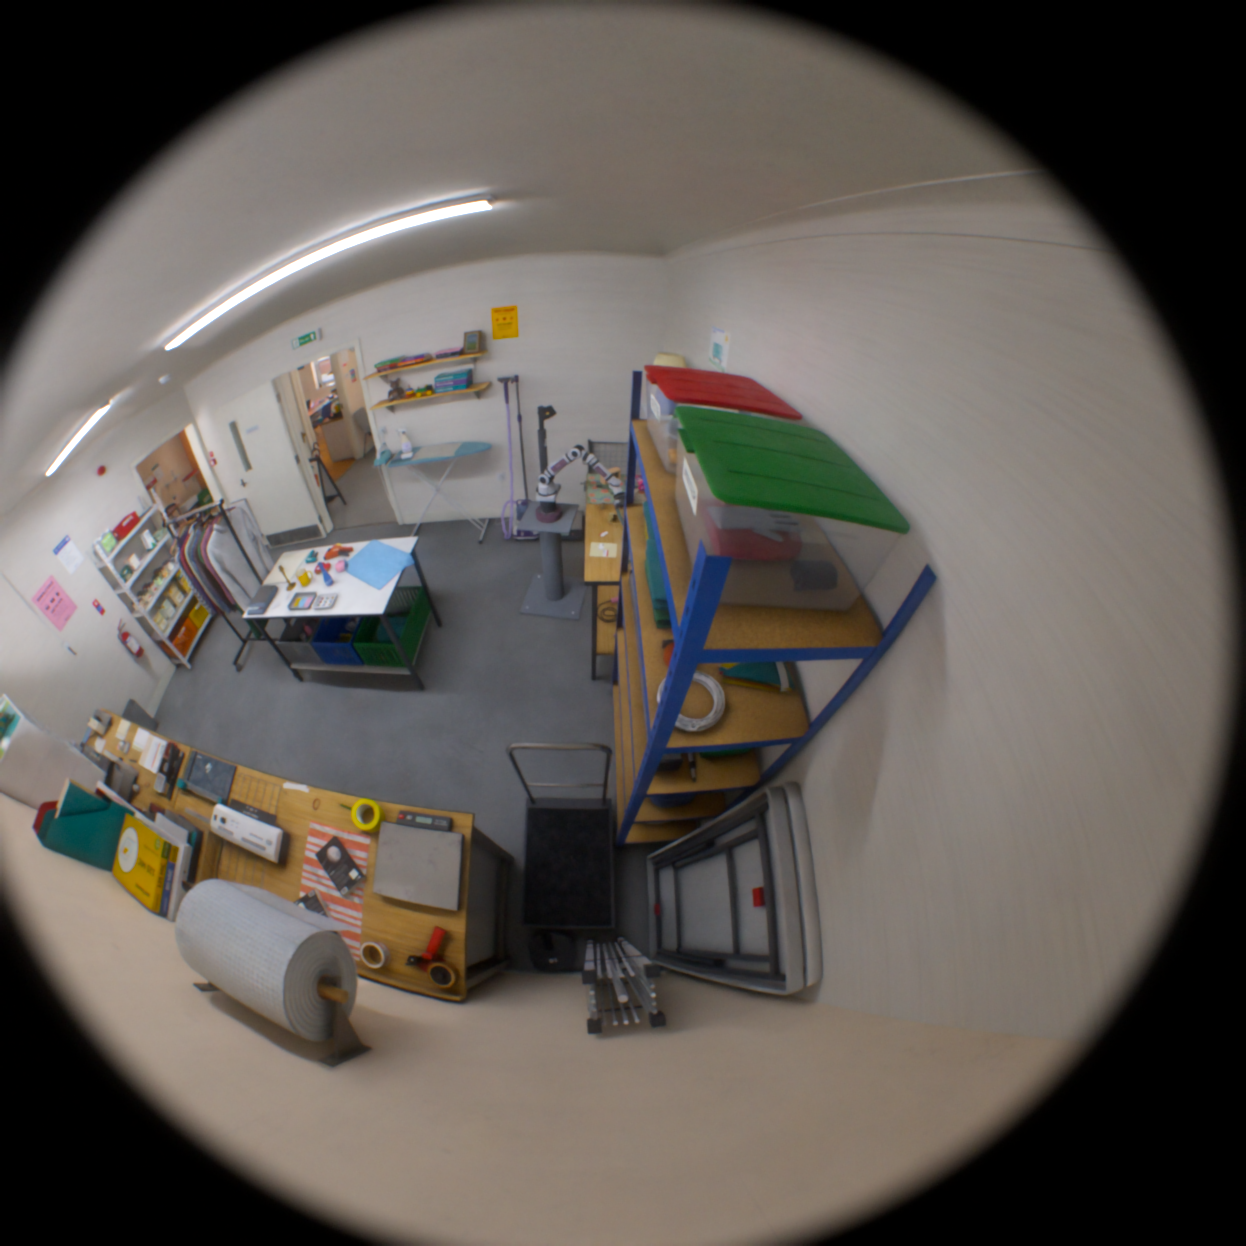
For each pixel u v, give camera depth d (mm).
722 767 1190
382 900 954
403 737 2263
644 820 1429
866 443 616
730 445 582
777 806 896
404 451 2953
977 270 164
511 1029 587
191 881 685
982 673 366
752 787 1155
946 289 241
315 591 1939
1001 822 271
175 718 2053
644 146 276
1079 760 163
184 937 217
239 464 2687
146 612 1794
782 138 163
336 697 2413
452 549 3466
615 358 2615
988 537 341
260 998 212
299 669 2546
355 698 2421
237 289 488
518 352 2540
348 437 4907
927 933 331
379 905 940
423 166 273
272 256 407
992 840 277
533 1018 697
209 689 2317
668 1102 248
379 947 806
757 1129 142
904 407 468
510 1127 180
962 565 407
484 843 1330
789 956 620
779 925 741
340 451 5070
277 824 1050
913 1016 251
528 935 1553
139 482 1613
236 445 2514
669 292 2090
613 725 2382
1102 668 146
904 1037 214
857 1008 396
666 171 383
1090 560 160
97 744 939
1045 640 243
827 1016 428
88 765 480
